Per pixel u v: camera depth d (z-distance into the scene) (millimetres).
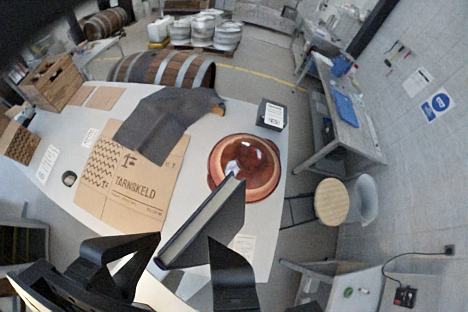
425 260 328
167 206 479
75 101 570
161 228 446
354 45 1252
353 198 893
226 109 680
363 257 882
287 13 2585
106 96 616
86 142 505
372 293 432
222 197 134
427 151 534
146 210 459
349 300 423
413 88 634
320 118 1699
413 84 626
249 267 60
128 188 474
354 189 911
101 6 1865
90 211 401
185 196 510
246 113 688
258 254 465
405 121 762
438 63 330
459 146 269
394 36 698
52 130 478
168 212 478
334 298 433
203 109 607
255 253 466
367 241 924
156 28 1774
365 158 1271
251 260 453
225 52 2145
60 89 468
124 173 491
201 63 1010
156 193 489
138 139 550
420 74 529
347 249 1125
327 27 2182
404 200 683
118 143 528
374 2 778
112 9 1548
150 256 99
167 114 598
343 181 1462
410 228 549
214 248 91
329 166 1440
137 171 504
